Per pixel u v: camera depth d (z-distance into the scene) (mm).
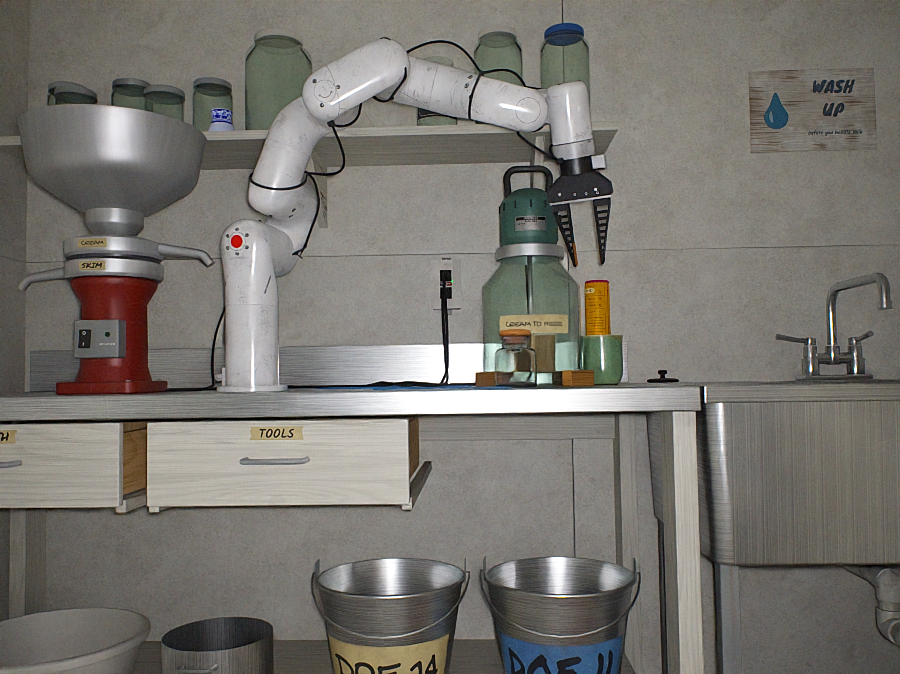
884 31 1899
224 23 1953
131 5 1963
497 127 1675
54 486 1296
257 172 1408
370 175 1922
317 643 1840
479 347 1877
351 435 1284
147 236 1933
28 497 1296
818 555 1260
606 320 1715
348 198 1921
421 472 1623
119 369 1441
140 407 1287
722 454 1268
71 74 1959
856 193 1882
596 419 1836
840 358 1792
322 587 1418
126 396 1288
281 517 1888
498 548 1868
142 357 1482
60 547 1901
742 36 1910
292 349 1891
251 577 1883
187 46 1953
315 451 1285
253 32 1950
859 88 1890
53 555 1901
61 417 1290
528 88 1353
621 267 1891
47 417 1291
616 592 1371
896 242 1873
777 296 1876
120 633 1688
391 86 1354
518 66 1924
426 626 1388
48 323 1930
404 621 1369
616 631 1395
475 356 1876
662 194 1897
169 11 1959
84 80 1958
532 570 1612
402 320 1902
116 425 1298
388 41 1335
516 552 1866
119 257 1437
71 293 1932
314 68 1940
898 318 1864
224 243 1403
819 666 1830
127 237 1436
